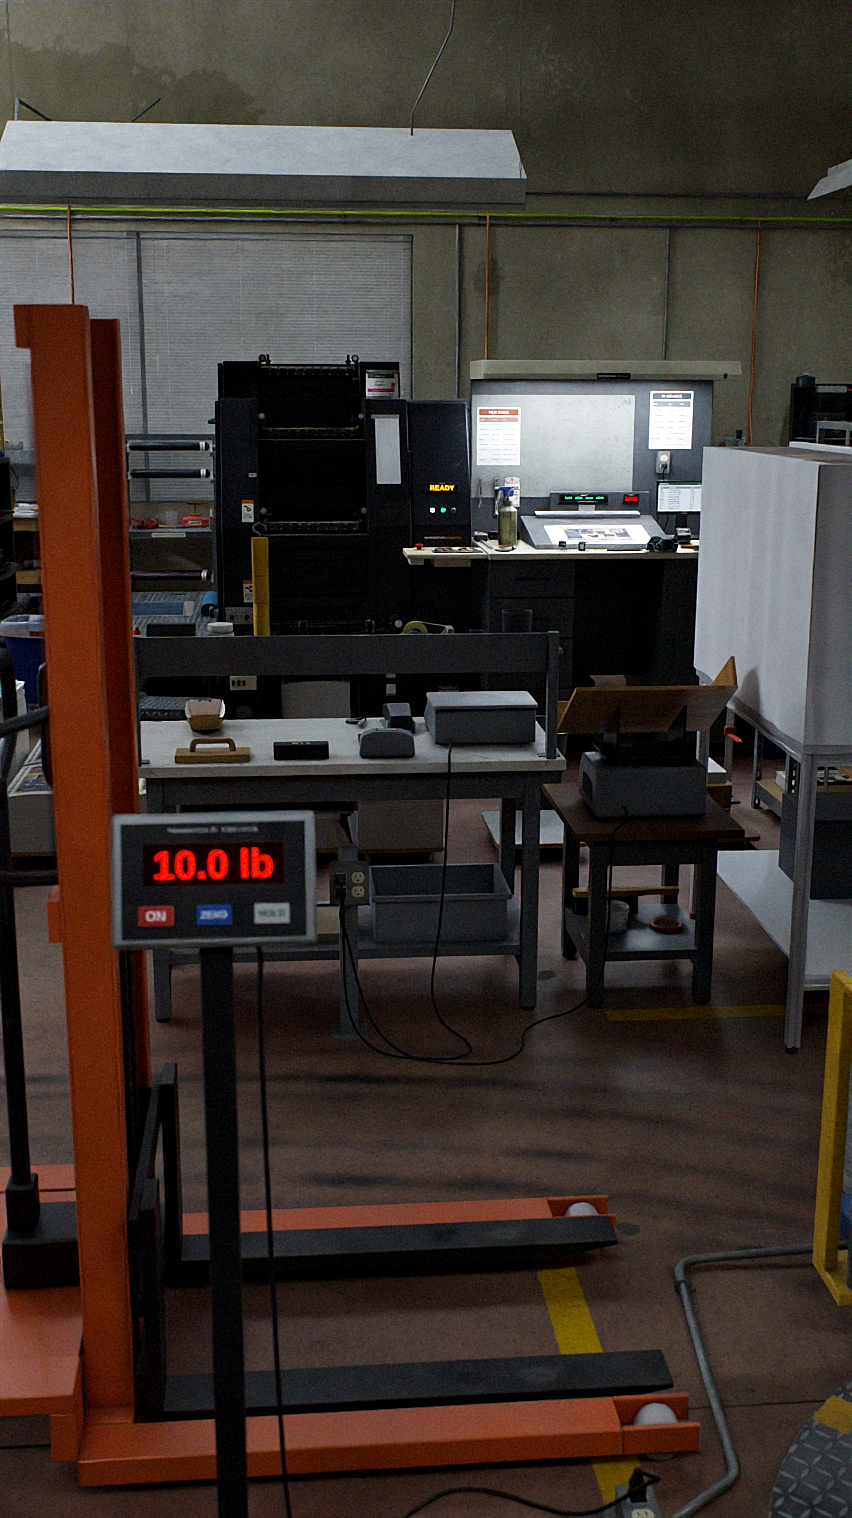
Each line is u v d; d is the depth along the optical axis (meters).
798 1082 4.025
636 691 4.347
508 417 7.747
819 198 10.692
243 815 1.924
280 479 7.589
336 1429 2.559
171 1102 2.954
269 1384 2.658
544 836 5.950
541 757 4.291
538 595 7.251
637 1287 3.106
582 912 4.778
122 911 1.898
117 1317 2.572
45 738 2.881
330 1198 3.441
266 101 10.221
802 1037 4.304
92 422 2.266
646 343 10.809
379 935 4.441
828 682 3.939
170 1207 3.004
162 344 10.541
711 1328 2.971
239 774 4.190
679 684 7.414
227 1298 2.039
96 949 2.423
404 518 7.331
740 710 4.633
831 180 8.781
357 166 7.280
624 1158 3.625
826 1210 2.922
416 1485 2.544
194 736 4.531
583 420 7.785
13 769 6.149
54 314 2.201
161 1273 2.603
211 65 10.140
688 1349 2.906
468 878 4.714
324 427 7.543
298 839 1.924
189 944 1.906
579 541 7.392
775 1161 3.614
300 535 7.292
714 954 4.932
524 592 7.242
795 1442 2.537
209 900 1.908
